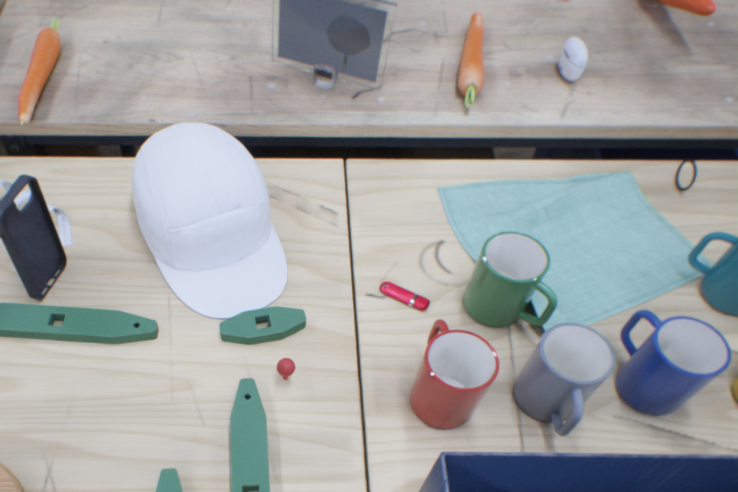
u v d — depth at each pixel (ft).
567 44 3.127
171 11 3.511
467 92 3.047
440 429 2.413
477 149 4.364
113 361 2.567
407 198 2.997
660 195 2.998
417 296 2.686
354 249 2.848
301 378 2.524
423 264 2.803
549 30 3.408
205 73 3.247
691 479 2.125
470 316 2.666
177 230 2.598
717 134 3.082
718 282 2.605
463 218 2.927
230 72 3.250
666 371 2.225
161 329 2.641
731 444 2.377
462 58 3.179
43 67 3.142
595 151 4.388
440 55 3.309
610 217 2.926
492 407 2.457
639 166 3.093
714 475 2.094
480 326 2.641
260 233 2.754
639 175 3.063
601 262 2.796
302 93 3.167
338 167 3.100
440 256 2.825
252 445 2.326
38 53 3.158
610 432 2.403
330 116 3.082
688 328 2.323
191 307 2.683
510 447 2.375
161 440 2.396
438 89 3.176
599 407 2.455
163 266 2.771
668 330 2.348
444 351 2.366
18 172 3.094
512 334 2.621
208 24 3.451
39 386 2.512
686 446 2.374
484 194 3.000
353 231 2.899
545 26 3.426
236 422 2.372
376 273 2.780
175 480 2.261
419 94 3.158
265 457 2.303
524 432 2.405
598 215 2.929
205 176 2.561
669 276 2.757
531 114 3.082
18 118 3.086
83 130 3.113
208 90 3.182
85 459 2.359
